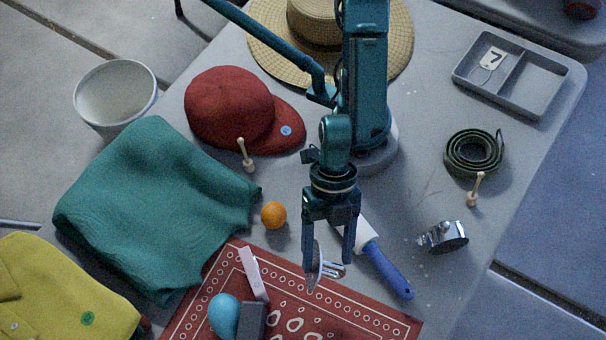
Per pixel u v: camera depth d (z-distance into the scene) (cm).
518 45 126.1
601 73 214.6
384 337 101.0
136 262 104.5
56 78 228.2
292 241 110.5
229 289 106.7
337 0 80.6
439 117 121.8
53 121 218.4
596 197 191.3
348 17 78.7
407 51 129.9
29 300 96.5
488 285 179.5
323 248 109.5
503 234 109.0
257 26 107.1
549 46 134.2
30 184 206.0
